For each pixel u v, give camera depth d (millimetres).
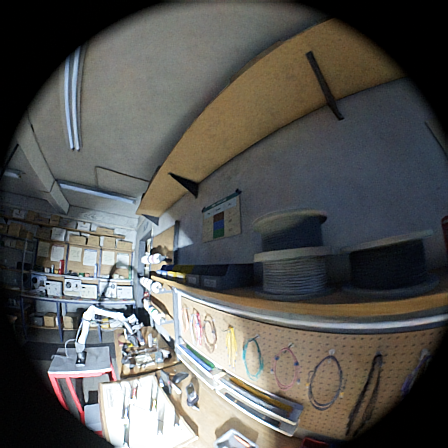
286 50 201
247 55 474
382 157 239
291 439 186
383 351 163
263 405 290
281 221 281
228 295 313
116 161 1273
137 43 291
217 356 571
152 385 488
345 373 210
